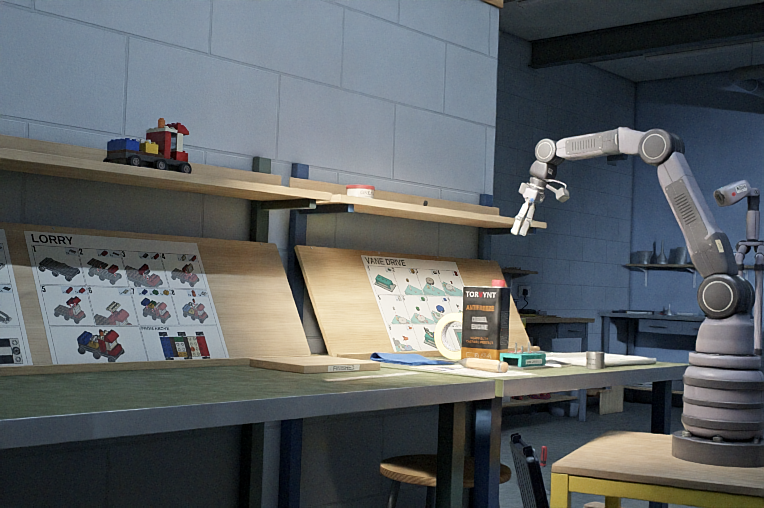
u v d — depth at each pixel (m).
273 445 2.478
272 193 2.194
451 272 2.905
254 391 1.619
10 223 1.899
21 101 1.965
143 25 2.179
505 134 8.130
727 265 2.041
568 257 8.892
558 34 8.135
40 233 1.937
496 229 3.084
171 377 1.799
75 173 1.923
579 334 7.961
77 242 1.990
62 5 2.031
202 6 2.301
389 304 2.619
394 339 2.562
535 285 8.486
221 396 1.532
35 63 1.987
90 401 1.411
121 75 2.138
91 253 2.001
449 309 2.805
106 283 1.992
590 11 7.441
